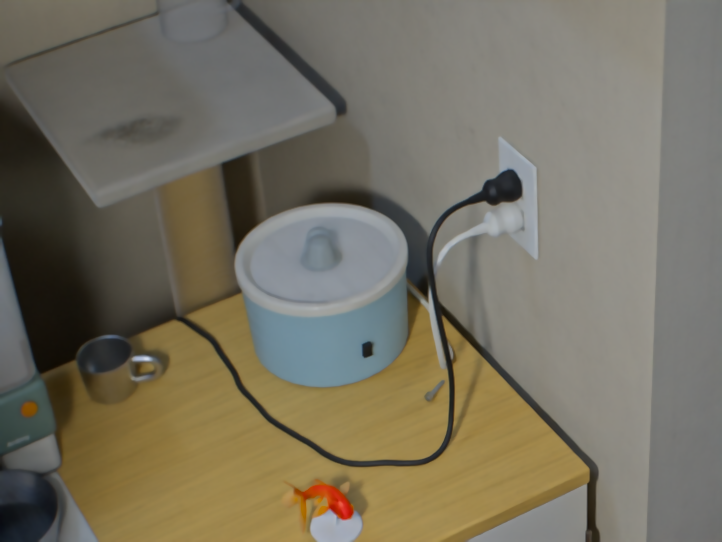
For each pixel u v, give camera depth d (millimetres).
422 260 2015
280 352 1838
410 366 1896
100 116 1933
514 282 1817
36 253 2262
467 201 1678
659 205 1496
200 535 1703
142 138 1898
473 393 1865
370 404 1849
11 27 2035
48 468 1752
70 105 1952
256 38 2062
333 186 2176
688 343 1637
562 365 1797
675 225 1524
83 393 1856
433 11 1722
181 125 1917
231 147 1895
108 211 2295
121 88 1978
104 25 2117
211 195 2082
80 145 1889
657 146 1456
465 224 1866
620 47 1441
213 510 1729
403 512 1732
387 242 1873
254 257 1851
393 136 1941
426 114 1838
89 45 2055
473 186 1809
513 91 1642
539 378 1861
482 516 1730
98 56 2035
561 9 1499
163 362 1896
